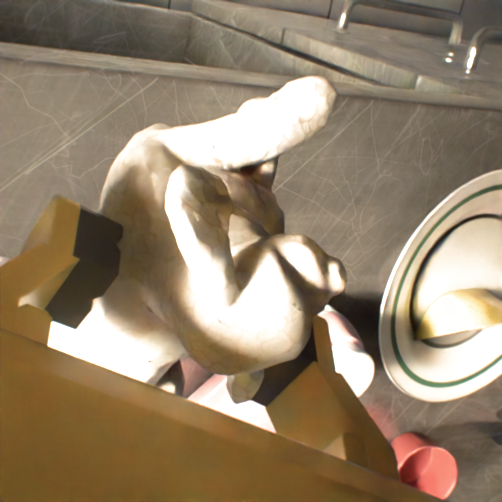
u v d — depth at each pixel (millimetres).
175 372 215
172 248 164
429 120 447
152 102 359
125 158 178
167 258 164
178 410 132
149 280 170
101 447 118
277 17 1091
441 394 518
